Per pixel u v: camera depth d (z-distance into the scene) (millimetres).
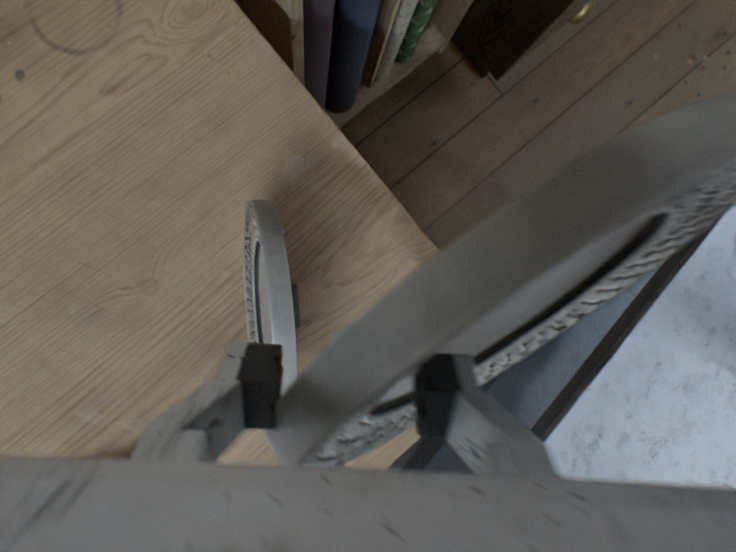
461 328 94
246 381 123
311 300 509
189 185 499
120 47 495
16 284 479
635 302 747
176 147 498
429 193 1449
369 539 81
